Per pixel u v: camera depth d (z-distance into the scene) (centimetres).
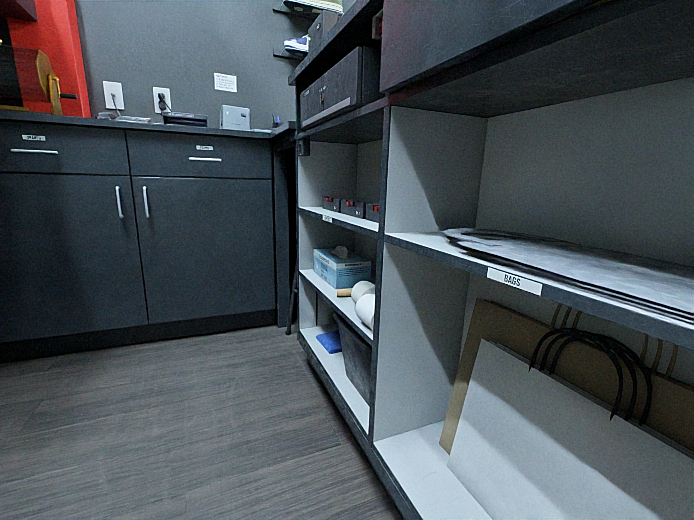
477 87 45.2
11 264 119.5
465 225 69.5
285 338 155.4
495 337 62.5
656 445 38.7
